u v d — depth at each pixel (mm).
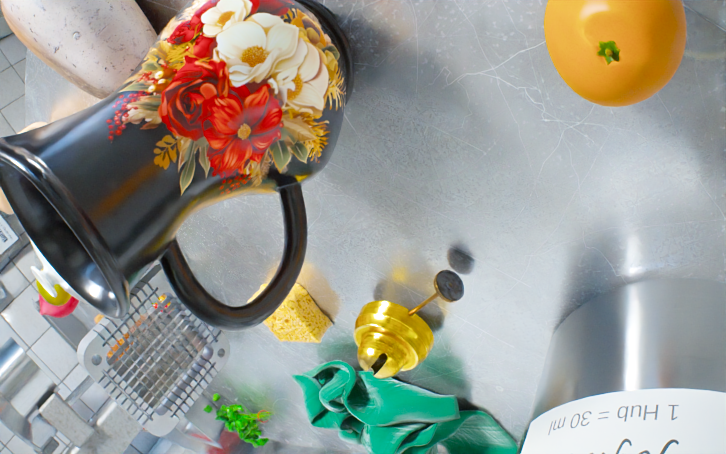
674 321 165
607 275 210
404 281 293
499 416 344
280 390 556
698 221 165
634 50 103
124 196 123
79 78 223
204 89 148
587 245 206
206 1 162
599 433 149
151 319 452
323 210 289
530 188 204
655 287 186
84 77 221
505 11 160
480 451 384
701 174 153
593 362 183
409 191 244
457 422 353
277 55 158
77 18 205
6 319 1154
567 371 196
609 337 186
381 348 285
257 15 158
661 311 174
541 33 158
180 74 146
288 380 517
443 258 263
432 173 229
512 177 206
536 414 201
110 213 118
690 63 132
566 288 229
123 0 224
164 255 151
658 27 97
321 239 309
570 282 225
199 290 155
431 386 363
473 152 209
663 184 166
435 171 227
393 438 348
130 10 225
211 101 149
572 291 228
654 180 168
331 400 388
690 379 140
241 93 154
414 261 277
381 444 350
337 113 185
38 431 762
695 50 128
